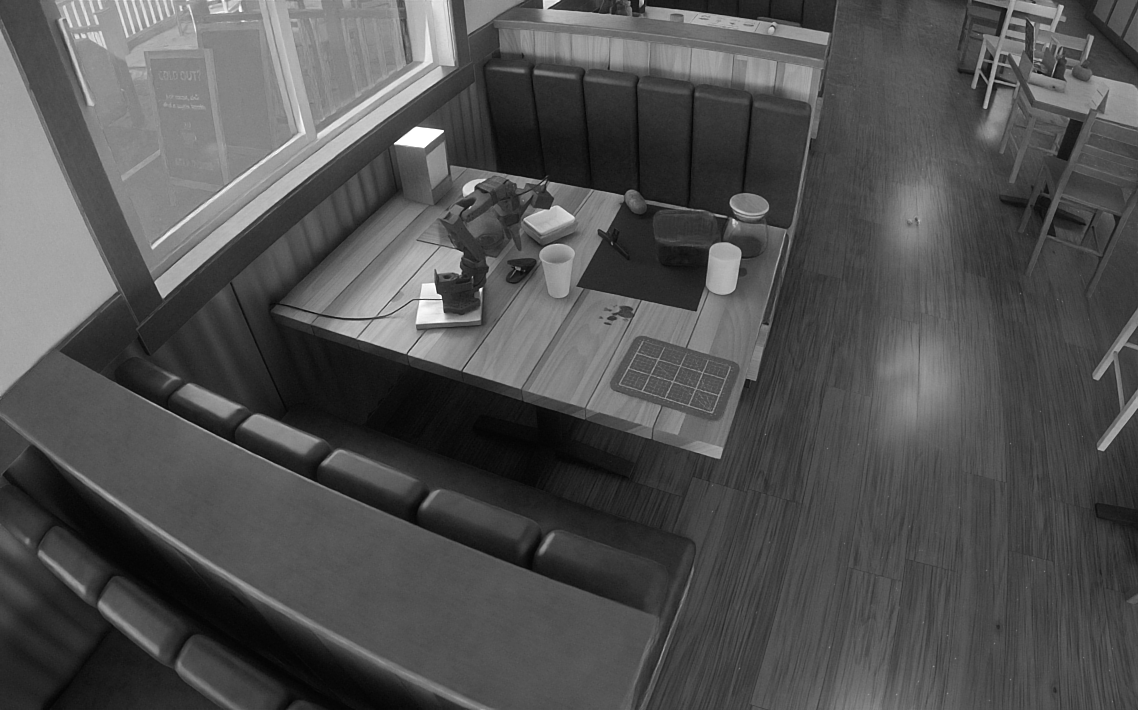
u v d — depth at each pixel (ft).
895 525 6.213
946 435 6.980
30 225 3.235
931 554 5.913
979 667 4.972
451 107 7.289
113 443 2.956
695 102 6.712
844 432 7.150
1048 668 4.829
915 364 7.837
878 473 6.703
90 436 2.992
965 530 6.054
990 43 13.258
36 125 3.098
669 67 7.088
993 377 7.565
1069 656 4.871
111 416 3.092
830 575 5.897
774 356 8.092
